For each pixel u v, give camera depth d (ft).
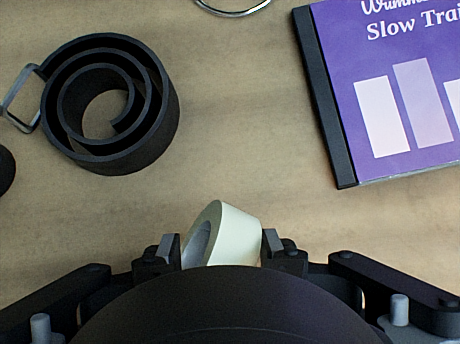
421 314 0.469
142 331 0.254
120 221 1.094
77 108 1.134
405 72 1.079
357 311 0.599
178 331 0.243
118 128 1.061
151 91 1.049
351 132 1.057
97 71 1.091
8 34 1.247
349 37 1.114
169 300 0.284
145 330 0.254
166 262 0.612
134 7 1.230
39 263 1.088
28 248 1.100
